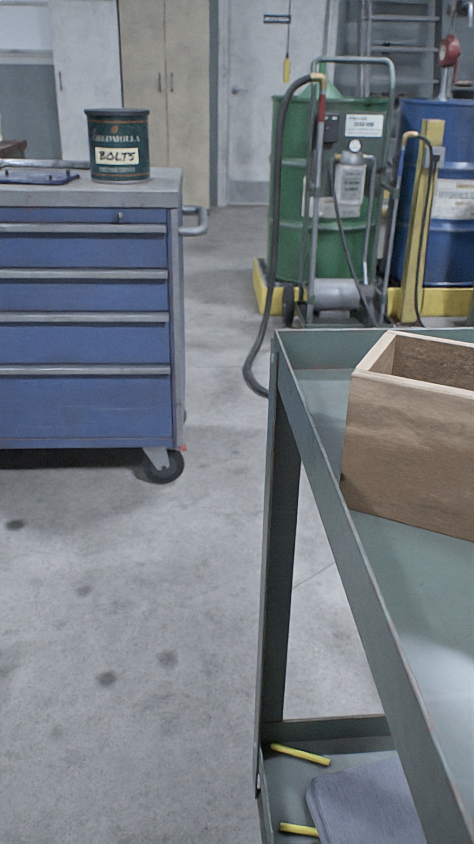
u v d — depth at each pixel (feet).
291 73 19.362
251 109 19.747
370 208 9.936
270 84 19.467
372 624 1.195
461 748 1.063
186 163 18.618
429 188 9.224
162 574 5.472
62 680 4.496
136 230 5.298
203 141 18.379
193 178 18.809
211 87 19.215
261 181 20.690
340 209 10.772
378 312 10.535
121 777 3.881
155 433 6.226
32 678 4.505
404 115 10.866
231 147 20.201
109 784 3.841
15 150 10.598
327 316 10.223
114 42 17.185
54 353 5.818
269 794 3.119
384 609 1.131
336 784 3.070
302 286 10.635
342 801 2.991
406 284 10.833
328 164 9.831
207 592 5.292
